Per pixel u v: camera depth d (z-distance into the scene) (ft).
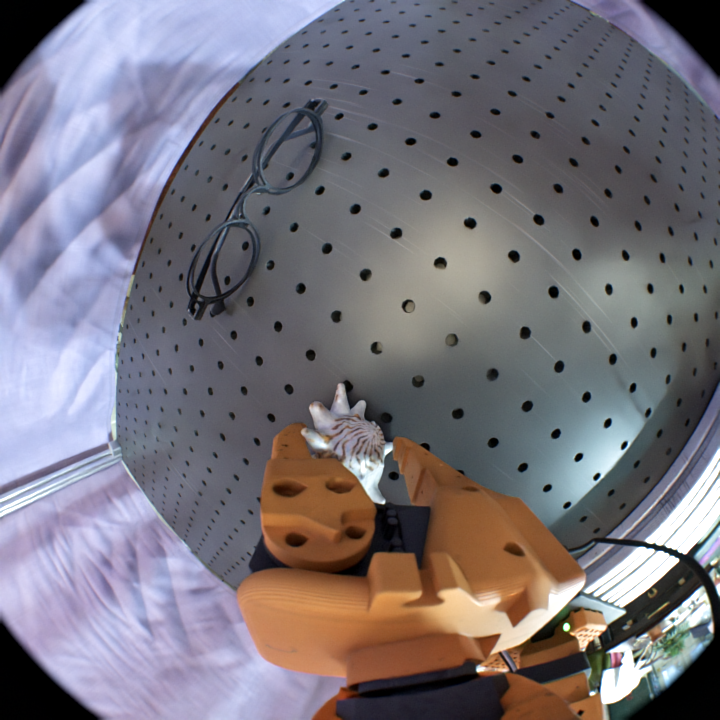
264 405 0.473
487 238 0.322
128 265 0.554
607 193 0.243
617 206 0.235
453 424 0.377
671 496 0.192
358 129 0.341
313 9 0.243
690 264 0.185
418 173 0.332
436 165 0.321
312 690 0.411
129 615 0.310
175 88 0.276
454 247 0.338
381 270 0.374
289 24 0.272
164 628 0.376
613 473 0.295
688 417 0.217
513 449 0.353
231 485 0.554
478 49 0.227
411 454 0.315
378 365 0.397
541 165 0.269
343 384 0.389
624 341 0.272
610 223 0.248
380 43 0.279
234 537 0.613
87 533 0.446
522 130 0.263
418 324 0.371
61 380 0.459
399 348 0.384
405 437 0.402
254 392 0.475
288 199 0.398
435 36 0.241
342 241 0.383
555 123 0.236
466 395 0.365
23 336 0.261
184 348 0.527
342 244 0.384
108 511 0.612
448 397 0.373
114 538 0.556
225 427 0.519
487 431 0.362
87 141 0.190
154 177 0.451
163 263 0.521
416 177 0.334
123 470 0.852
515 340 0.333
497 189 0.315
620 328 0.272
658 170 0.167
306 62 0.336
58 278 0.327
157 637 0.315
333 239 0.387
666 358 0.238
